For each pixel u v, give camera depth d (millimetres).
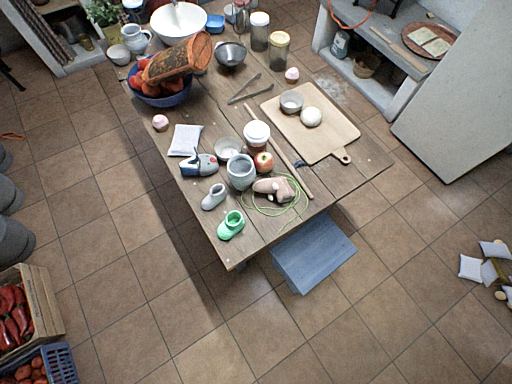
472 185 1792
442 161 1684
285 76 1106
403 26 1802
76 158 1819
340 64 2220
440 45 1700
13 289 1346
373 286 1491
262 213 862
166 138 983
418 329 1399
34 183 1728
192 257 1542
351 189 907
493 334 1396
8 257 1375
